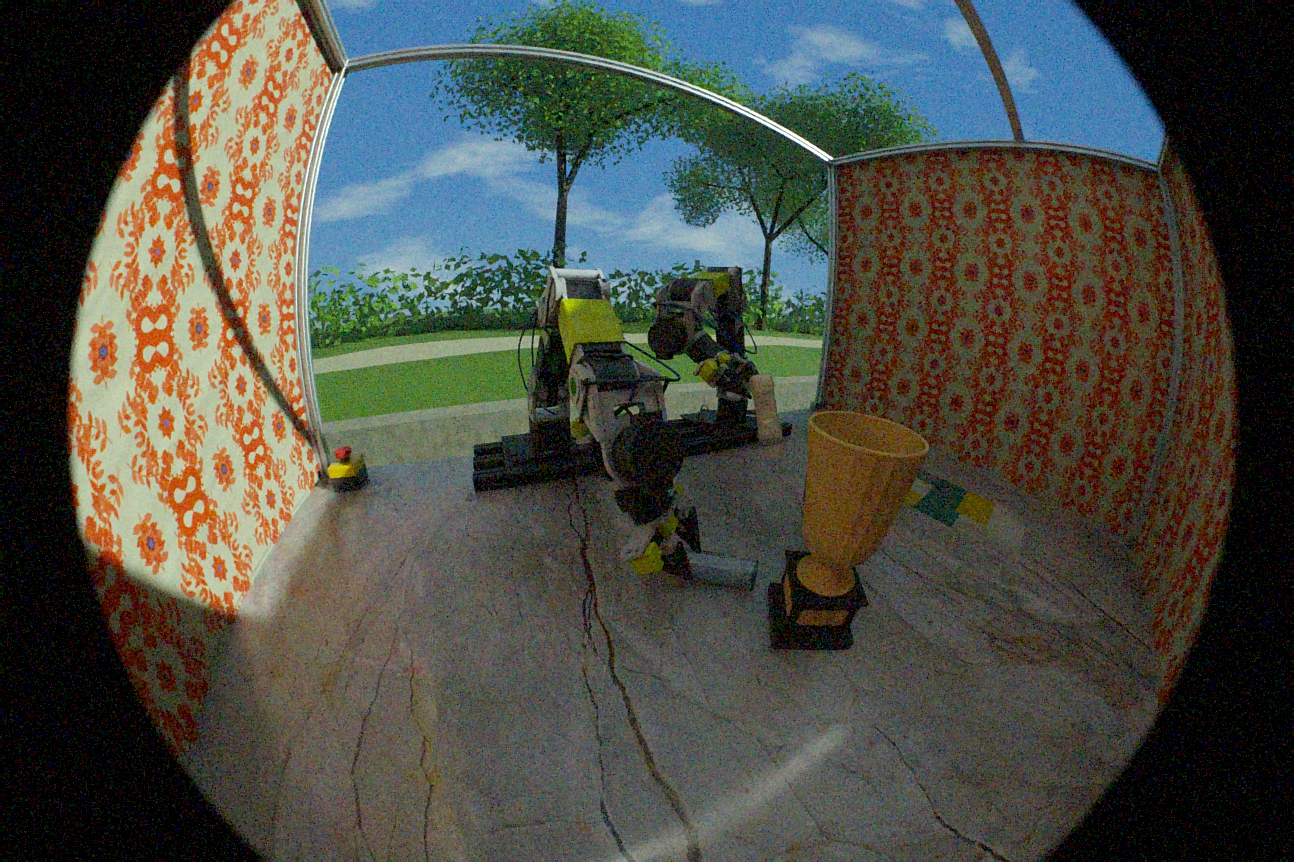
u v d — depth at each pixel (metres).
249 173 0.153
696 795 0.150
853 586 0.286
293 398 0.425
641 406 0.358
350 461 0.509
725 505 0.581
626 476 0.325
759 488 0.641
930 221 0.713
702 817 0.130
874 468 0.216
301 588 0.250
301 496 0.419
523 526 0.492
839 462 0.236
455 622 0.296
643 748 0.193
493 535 0.460
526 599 0.352
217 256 0.148
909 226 0.786
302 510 0.399
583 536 0.483
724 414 0.885
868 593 0.354
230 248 0.173
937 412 0.820
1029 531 0.386
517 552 0.432
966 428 0.730
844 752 0.165
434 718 0.180
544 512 0.534
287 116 0.176
